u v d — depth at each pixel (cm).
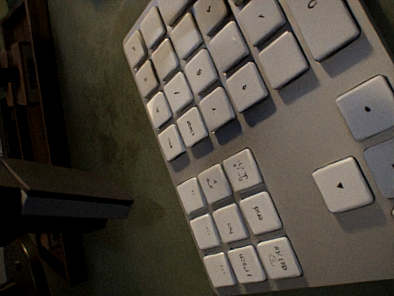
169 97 17.0
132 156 22.8
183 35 15.6
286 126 12.5
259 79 12.9
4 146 44.3
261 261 14.3
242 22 13.1
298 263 13.0
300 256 12.9
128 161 23.3
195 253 19.1
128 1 20.3
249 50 13.6
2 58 33.9
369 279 11.1
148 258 23.3
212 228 16.0
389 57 9.7
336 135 11.2
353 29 10.2
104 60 23.6
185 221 19.4
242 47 13.2
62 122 31.0
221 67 14.2
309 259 12.6
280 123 12.7
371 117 10.1
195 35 15.0
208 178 15.7
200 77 15.2
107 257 28.6
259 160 13.7
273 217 13.3
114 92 23.3
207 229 16.3
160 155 20.2
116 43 22.1
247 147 14.3
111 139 24.7
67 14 27.1
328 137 11.4
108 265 28.7
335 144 11.3
